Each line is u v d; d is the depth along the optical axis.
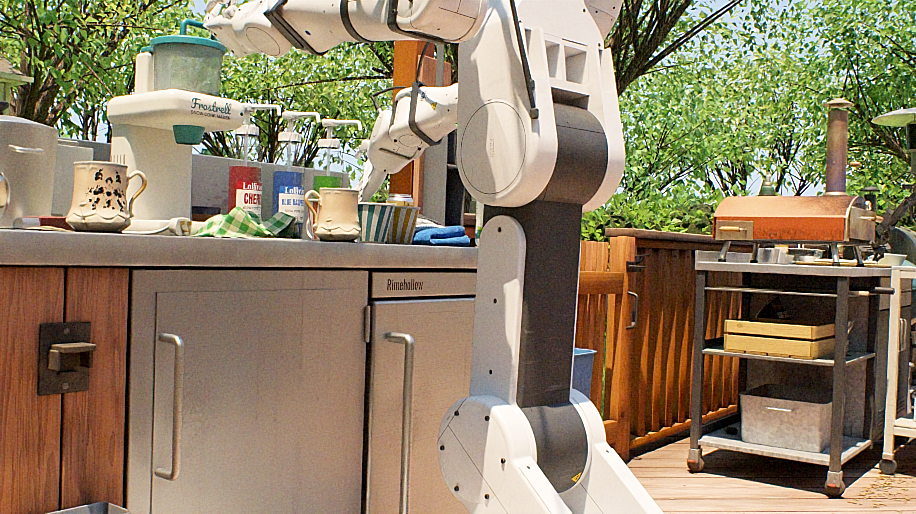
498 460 1.188
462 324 1.707
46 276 1.048
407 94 1.686
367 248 1.465
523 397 1.228
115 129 1.667
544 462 1.209
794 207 3.525
